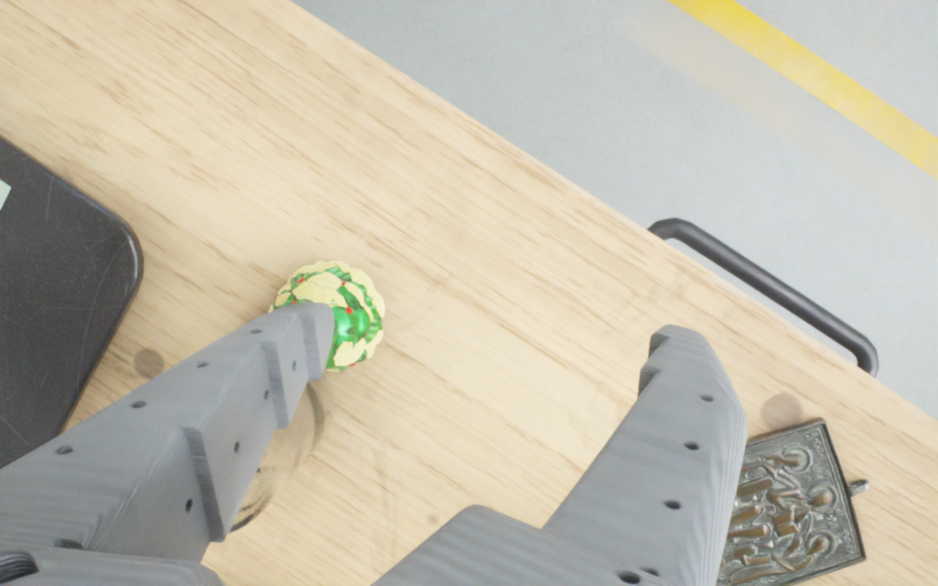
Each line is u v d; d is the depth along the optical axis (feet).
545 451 0.869
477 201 0.838
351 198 0.852
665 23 3.582
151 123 0.864
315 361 0.370
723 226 3.681
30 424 0.866
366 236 0.856
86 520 0.218
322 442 0.895
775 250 3.672
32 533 0.210
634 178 3.693
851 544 0.840
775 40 3.540
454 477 0.884
